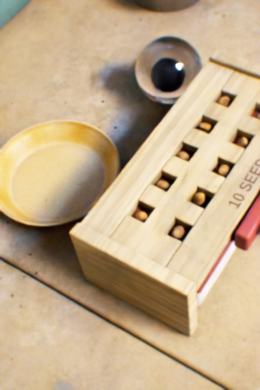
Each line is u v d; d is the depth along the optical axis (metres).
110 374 0.560
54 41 0.833
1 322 0.601
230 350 0.562
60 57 0.813
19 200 0.679
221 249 0.531
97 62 0.801
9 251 0.648
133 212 0.569
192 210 0.551
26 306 0.609
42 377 0.565
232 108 0.616
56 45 0.828
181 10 0.843
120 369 0.562
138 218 0.557
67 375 0.564
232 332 0.571
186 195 0.561
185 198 0.559
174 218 0.550
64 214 0.662
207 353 0.562
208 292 0.597
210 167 0.579
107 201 0.566
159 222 0.547
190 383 0.548
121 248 0.529
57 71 0.799
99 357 0.571
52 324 0.595
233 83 0.636
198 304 0.583
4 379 0.568
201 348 0.565
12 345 0.586
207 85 0.638
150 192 0.568
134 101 0.754
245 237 0.530
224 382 0.546
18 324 0.598
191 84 0.641
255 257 0.614
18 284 0.624
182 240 0.550
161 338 0.575
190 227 0.548
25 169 0.704
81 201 0.670
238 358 0.557
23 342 0.587
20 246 0.650
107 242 0.534
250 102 0.618
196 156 0.586
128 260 0.522
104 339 0.580
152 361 0.563
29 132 0.713
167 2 0.822
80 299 0.607
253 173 0.567
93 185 0.681
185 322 0.548
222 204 0.551
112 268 0.549
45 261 0.636
